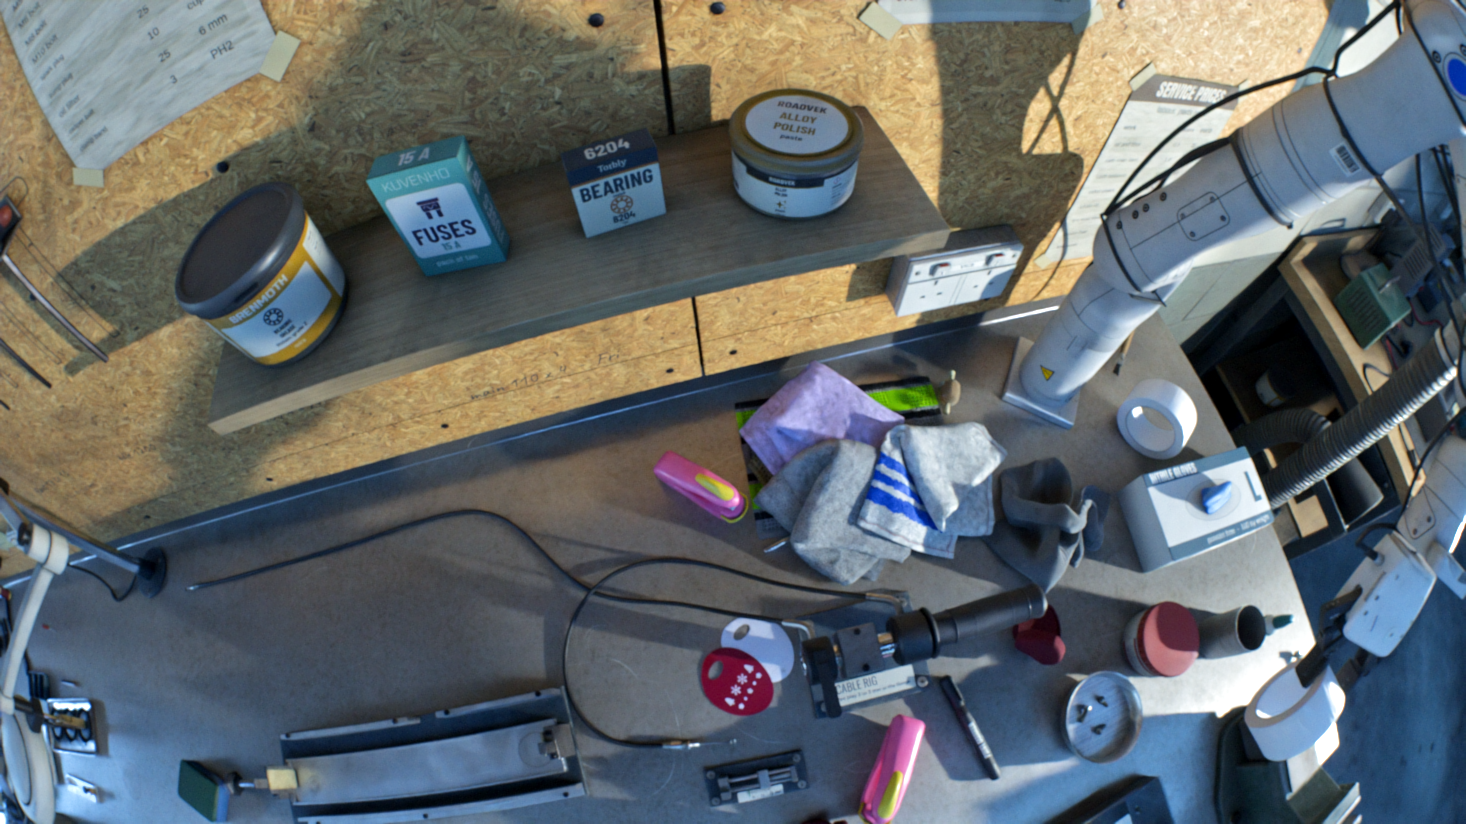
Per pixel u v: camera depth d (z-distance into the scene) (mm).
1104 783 543
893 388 786
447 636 647
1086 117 477
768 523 706
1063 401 738
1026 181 548
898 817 549
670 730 601
